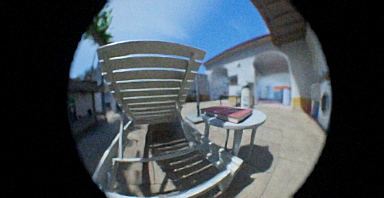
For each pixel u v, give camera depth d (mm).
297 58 849
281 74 4735
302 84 903
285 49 1234
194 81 5787
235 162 213
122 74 254
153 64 317
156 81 409
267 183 134
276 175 143
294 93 1301
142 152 497
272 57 2834
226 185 196
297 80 1104
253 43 2429
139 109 535
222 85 7395
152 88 453
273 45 1683
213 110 393
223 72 7429
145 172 291
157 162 433
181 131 1068
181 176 340
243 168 354
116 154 176
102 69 145
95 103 619
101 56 101
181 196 97
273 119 1104
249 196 111
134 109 507
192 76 494
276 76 5355
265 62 3807
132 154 416
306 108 716
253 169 308
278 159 264
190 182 296
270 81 6148
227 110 378
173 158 519
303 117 573
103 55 98
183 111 2433
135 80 338
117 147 216
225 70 7163
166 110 730
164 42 254
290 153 219
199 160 515
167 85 473
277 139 513
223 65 4653
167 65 359
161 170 361
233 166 205
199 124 1347
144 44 216
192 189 129
